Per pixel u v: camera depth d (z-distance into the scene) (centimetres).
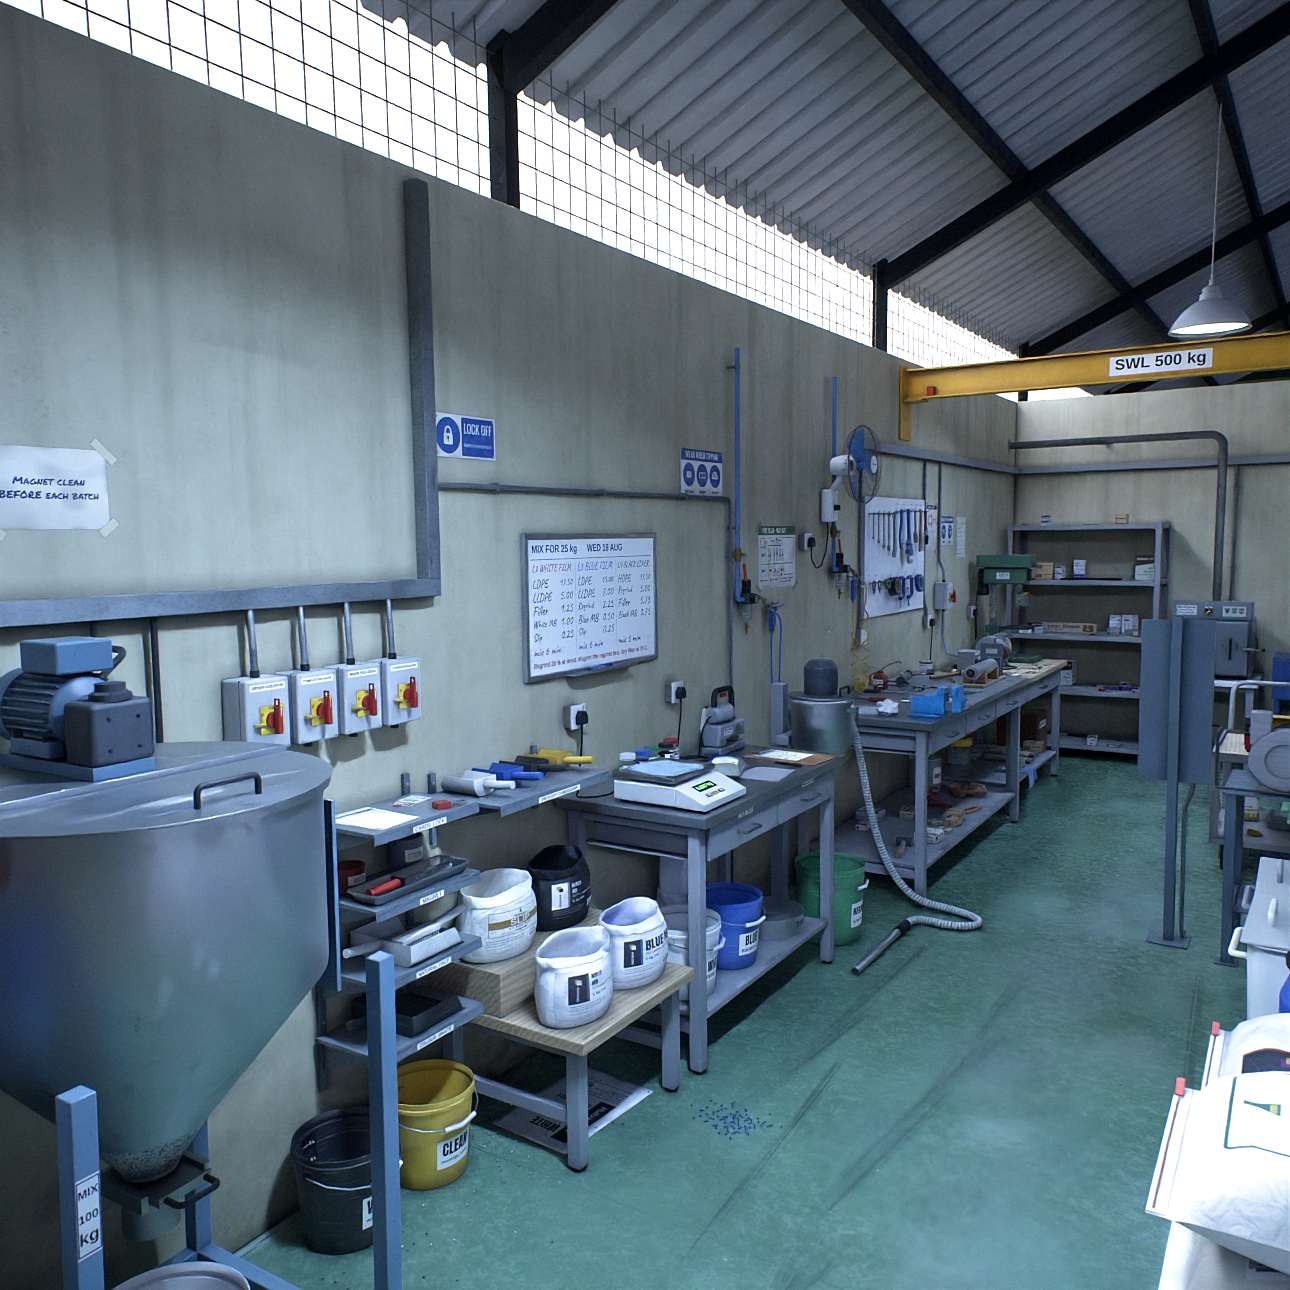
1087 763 845.2
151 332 249.2
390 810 302.5
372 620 309.0
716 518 477.8
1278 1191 147.0
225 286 264.9
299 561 286.5
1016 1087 355.4
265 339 275.0
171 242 252.6
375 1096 214.2
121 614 240.2
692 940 360.7
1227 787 447.9
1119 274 861.0
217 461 264.7
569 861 372.3
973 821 606.8
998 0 449.9
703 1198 297.8
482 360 344.0
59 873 168.6
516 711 365.4
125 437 244.8
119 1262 252.9
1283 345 568.4
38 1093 178.8
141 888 172.1
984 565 795.8
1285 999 268.1
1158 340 1141.7
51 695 201.7
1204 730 468.4
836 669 476.8
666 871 426.8
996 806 639.5
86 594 238.7
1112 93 568.4
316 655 292.5
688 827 357.7
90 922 170.1
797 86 453.8
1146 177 696.9
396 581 309.4
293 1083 292.5
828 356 573.7
